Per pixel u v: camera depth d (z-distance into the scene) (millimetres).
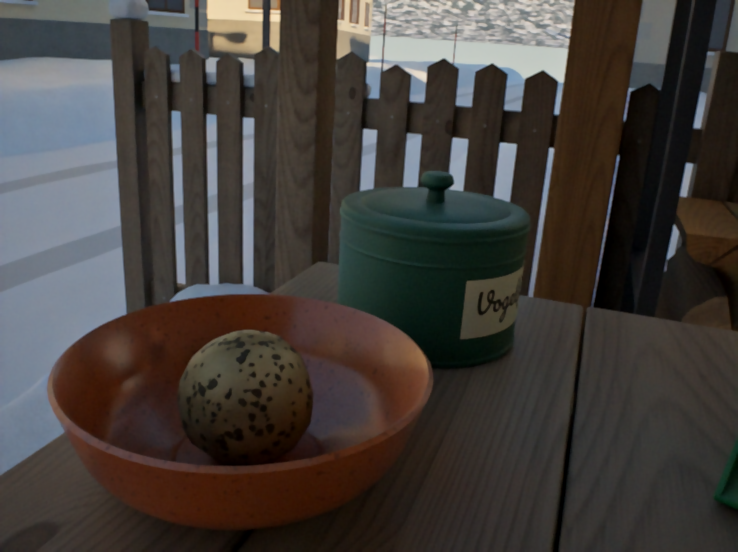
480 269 364
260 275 1700
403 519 254
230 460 254
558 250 1323
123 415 280
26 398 1215
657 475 290
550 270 1340
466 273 362
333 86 884
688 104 930
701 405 353
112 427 269
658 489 280
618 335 440
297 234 912
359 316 318
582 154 1254
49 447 283
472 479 281
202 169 1668
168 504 207
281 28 834
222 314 328
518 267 387
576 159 1261
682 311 1039
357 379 313
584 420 332
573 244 1309
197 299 323
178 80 1642
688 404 353
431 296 365
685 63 916
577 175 1268
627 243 1368
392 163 1493
